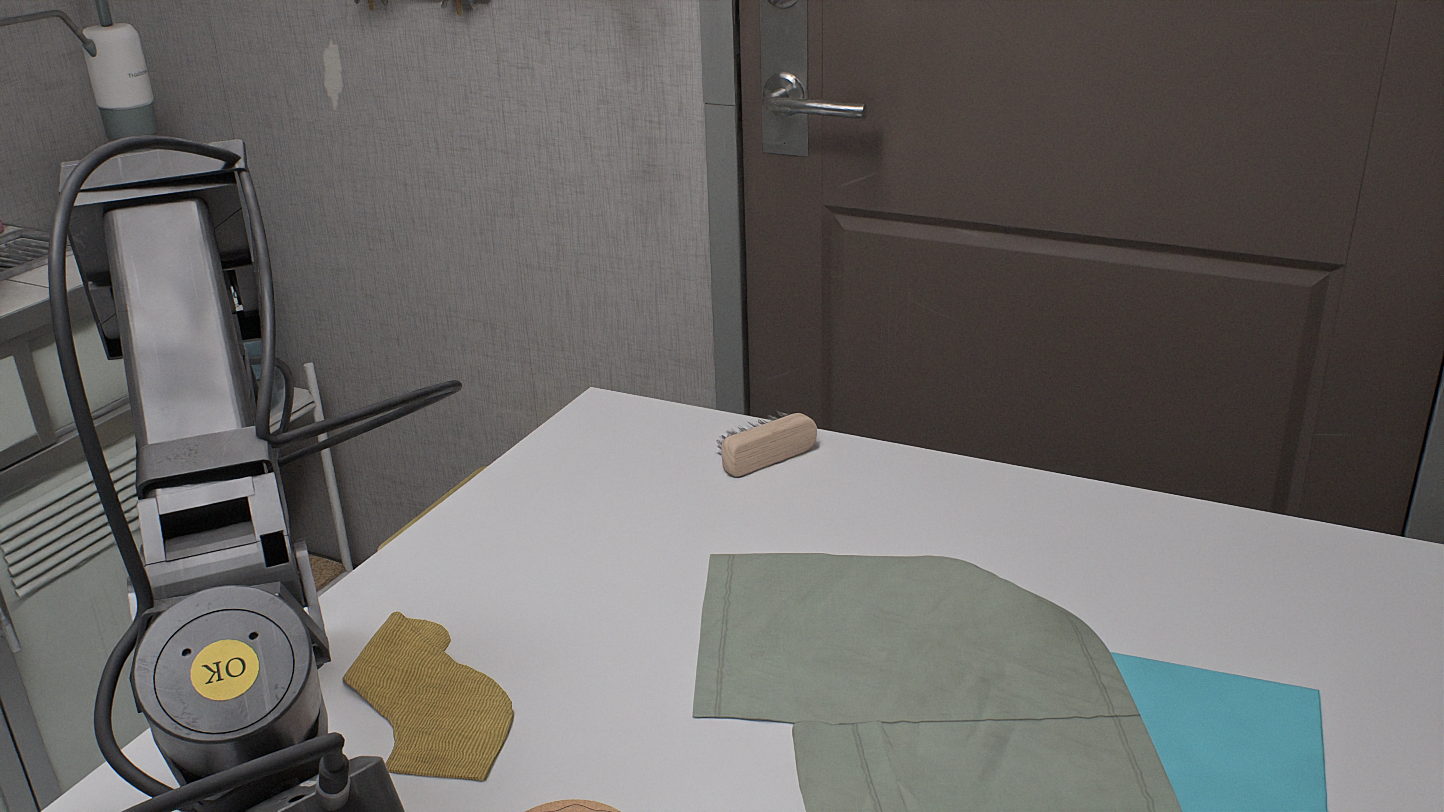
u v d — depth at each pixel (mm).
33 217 2062
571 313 1872
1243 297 1430
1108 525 1137
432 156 1867
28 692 1613
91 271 688
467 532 1162
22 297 1539
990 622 997
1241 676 942
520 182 1815
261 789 495
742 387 1777
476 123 1806
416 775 879
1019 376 1594
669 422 1347
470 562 1117
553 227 1821
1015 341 1576
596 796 855
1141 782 845
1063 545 1111
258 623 478
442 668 978
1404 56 1264
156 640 468
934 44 1469
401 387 2097
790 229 1653
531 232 1843
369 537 2295
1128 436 1561
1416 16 1245
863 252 1619
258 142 2013
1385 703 913
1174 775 853
